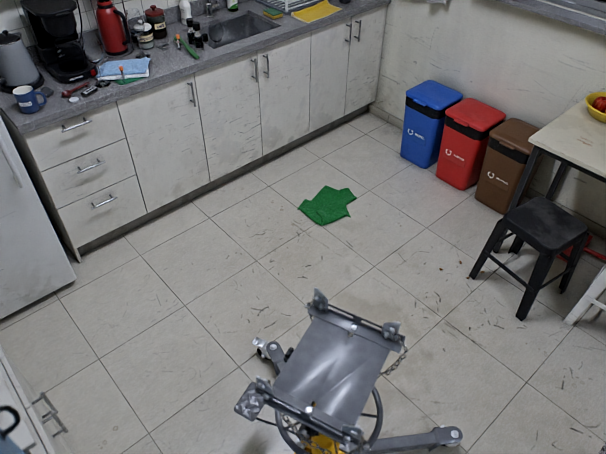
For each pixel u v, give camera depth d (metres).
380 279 2.588
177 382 2.153
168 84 2.415
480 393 2.132
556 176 2.812
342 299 2.491
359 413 1.287
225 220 2.900
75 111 2.147
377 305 2.466
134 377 2.167
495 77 2.878
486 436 1.998
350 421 1.271
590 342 2.324
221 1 2.929
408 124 3.174
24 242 2.199
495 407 2.087
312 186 3.137
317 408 1.296
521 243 2.659
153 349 2.270
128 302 2.461
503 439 1.990
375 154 3.395
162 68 2.392
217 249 2.730
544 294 2.529
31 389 1.806
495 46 2.790
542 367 2.226
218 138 2.823
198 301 2.471
